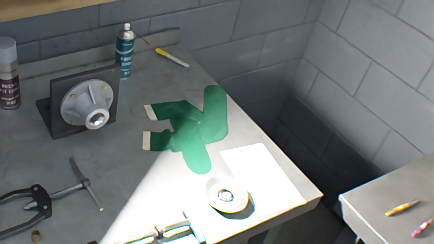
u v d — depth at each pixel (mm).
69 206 1145
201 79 1567
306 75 2223
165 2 1618
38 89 1473
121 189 1195
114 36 1609
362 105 1971
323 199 2304
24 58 1496
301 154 2375
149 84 1528
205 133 1368
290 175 1268
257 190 1220
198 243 1080
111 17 1552
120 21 1580
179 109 1436
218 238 1103
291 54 2164
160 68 1598
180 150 1310
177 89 1518
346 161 2118
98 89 1244
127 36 1438
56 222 1108
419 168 1345
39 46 1493
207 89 1524
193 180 1233
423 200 1255
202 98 1492
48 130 1331
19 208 1131
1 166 1226
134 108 1434
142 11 1596
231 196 1177
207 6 1722
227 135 1371
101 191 1186
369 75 1907
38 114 1386
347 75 2007
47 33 1476
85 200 1162
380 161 1951
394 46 1778
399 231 1174
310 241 2141
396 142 1862
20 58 1489
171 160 1282
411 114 1776
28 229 1088
